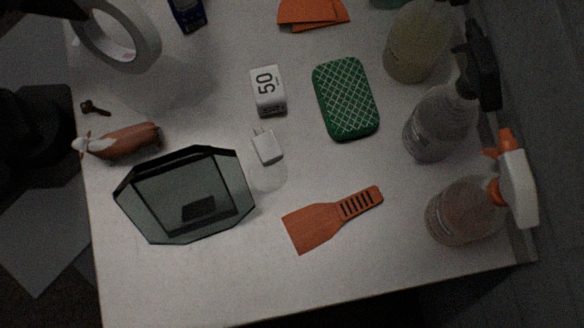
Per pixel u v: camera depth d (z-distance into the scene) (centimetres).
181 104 98.3
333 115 93.8
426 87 99.2
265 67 93.2
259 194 94.8
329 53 100.5
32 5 66.0
